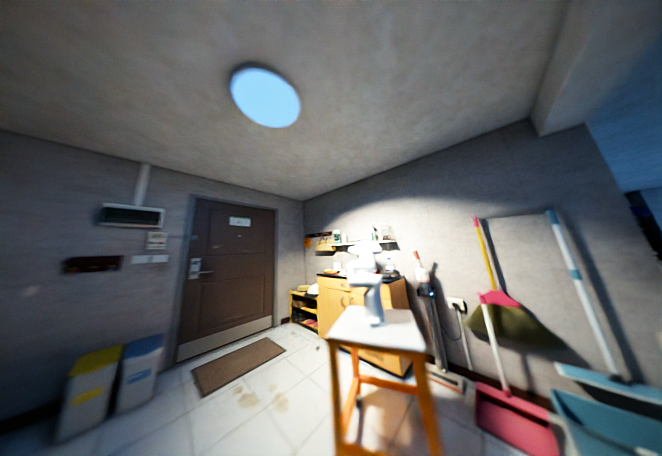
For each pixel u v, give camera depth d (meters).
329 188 2.086
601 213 0.808
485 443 0.709
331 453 0.692
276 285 1.977
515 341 0.892
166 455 0.705
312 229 2.350
